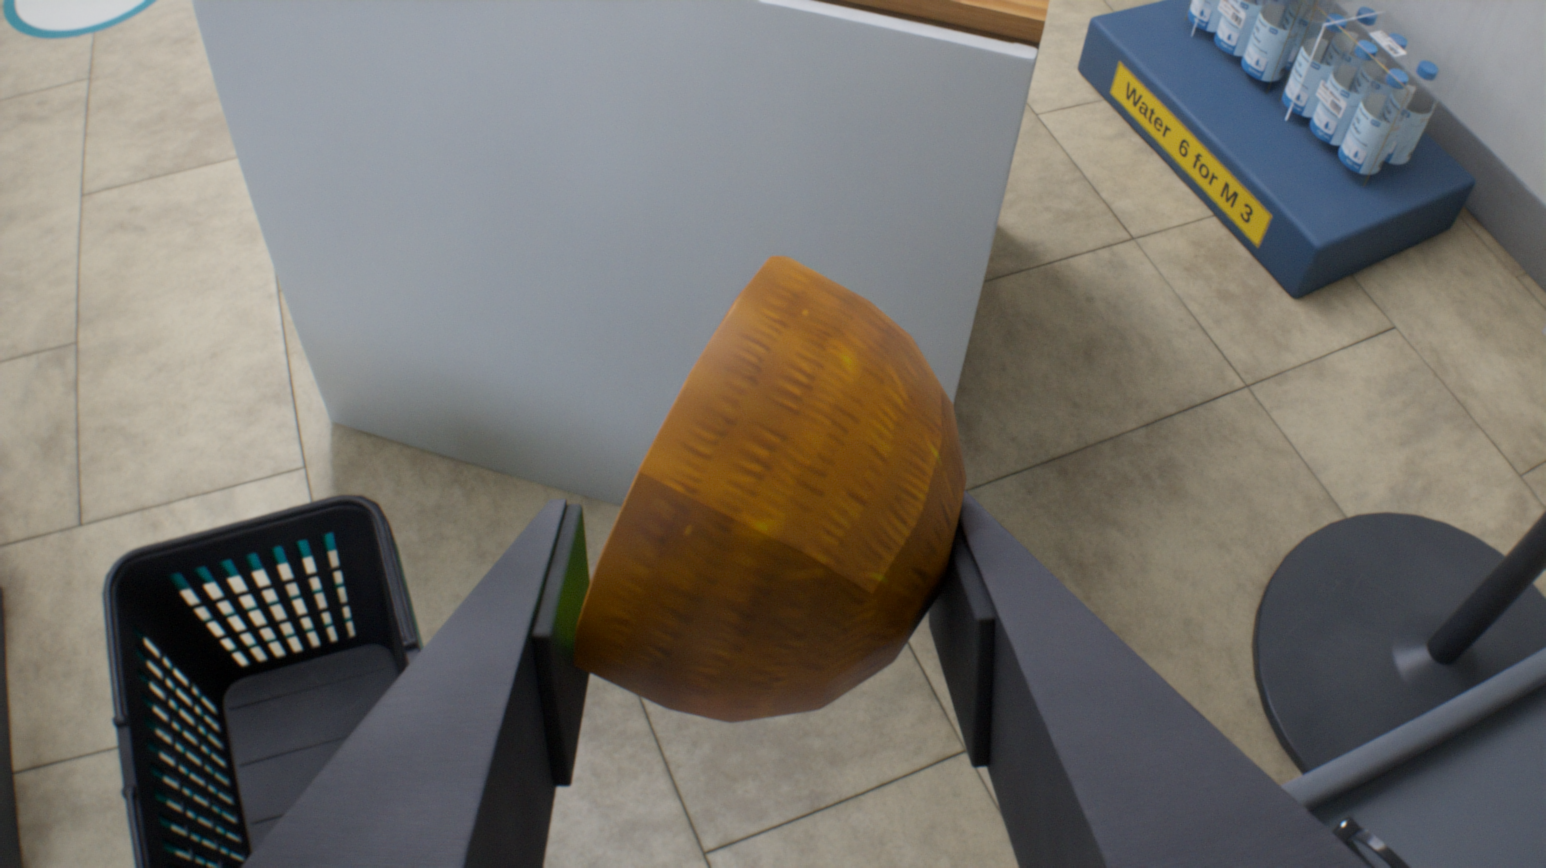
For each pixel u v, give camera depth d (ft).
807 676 0.408
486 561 4.411
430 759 0.303
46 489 4.180
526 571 0.418
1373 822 1.321
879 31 2.950
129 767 2.827
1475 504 5.307
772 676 0.402
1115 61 6.793
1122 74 6.769
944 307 3.578
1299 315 6.009
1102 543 4.915
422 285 3.943
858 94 3.093
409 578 4.294
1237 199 6.227
